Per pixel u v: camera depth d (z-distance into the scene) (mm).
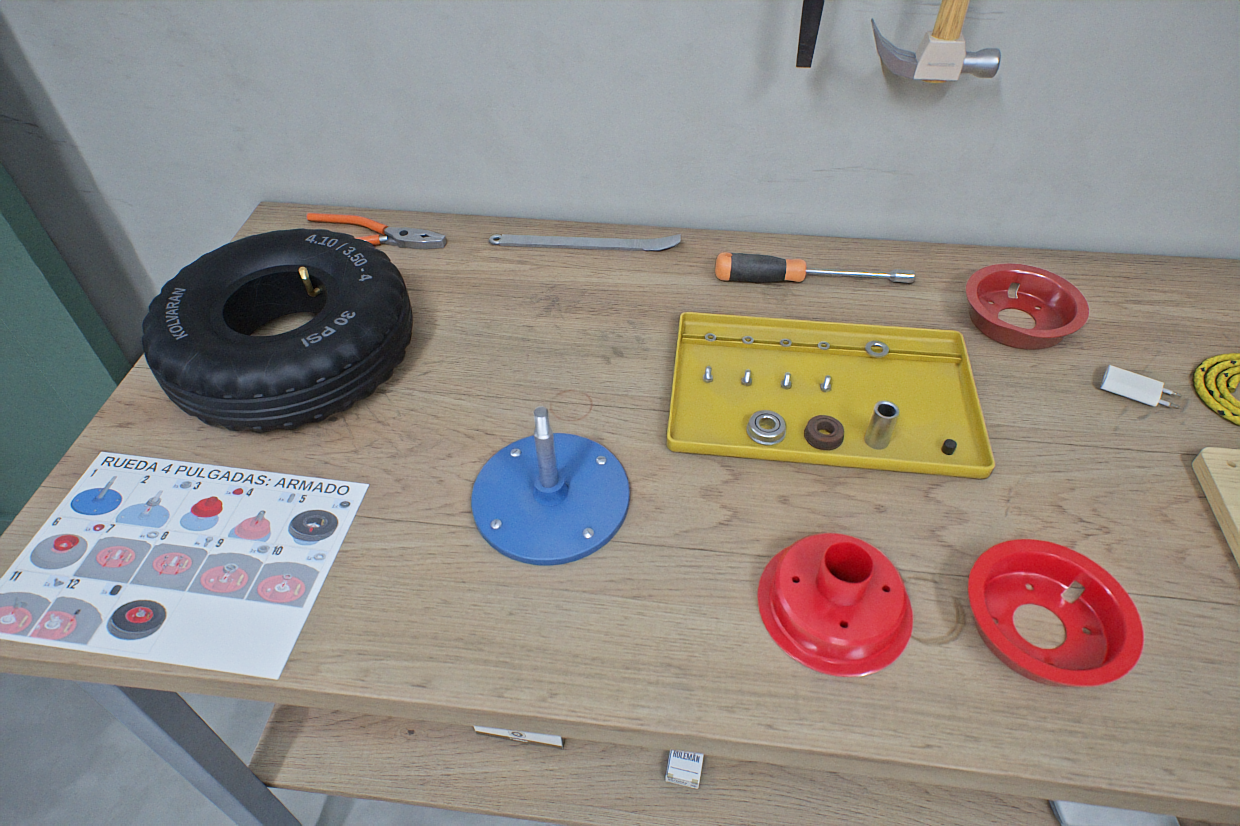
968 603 665
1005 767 577
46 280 1022
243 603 673
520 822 1342
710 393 827
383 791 1094
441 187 1043
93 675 654
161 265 1203
